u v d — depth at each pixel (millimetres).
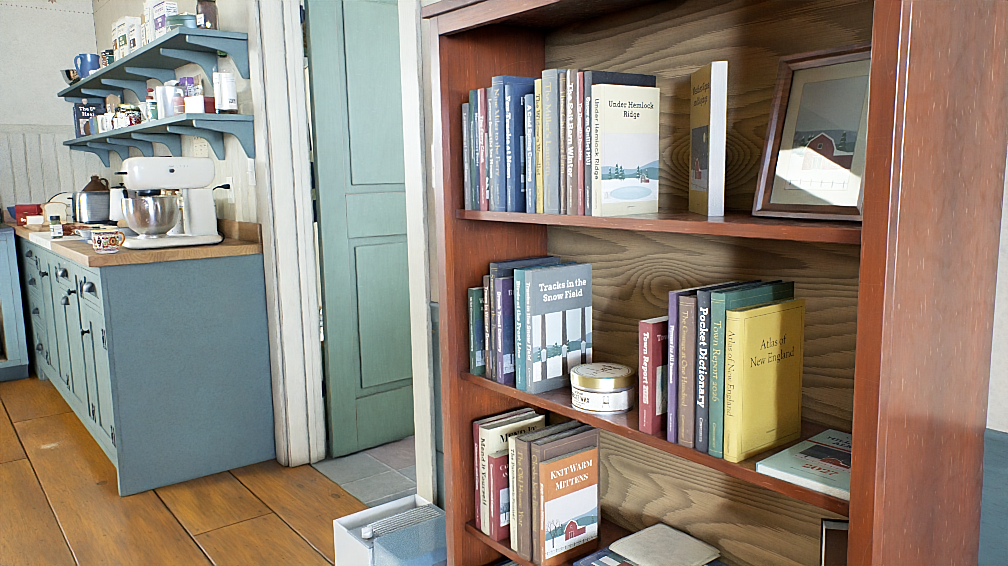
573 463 1461
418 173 2093
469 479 1641
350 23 3069
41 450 3427
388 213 3263
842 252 1165
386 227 3263
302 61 2995
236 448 3150
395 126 3248
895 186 830
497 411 1668
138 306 2868
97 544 2539
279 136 2970
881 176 831
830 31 1146
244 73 3033
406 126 2117
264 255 3085
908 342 885
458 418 1606
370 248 3227
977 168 945
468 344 1602
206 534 2584
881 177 831
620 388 1290
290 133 2992
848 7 1121
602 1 1372
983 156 952
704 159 1197
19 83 4938
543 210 1343
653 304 1475
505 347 1478
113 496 2912
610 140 1220
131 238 3019
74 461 3282
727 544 1396
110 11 4768
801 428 1207
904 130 828
